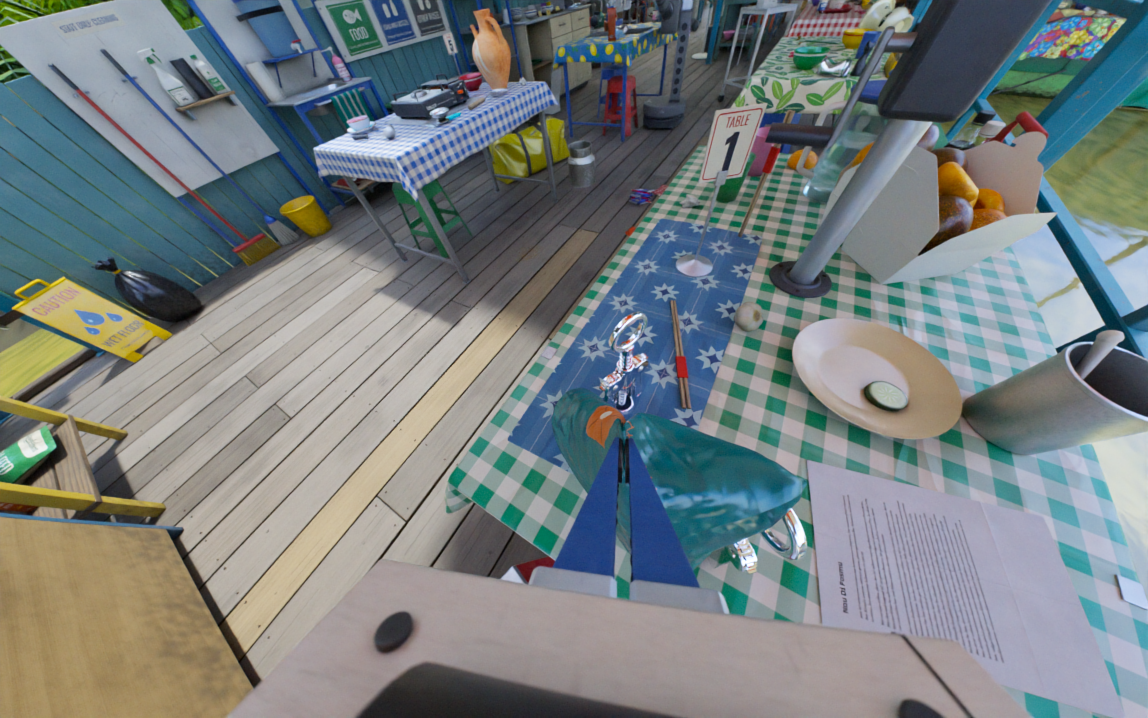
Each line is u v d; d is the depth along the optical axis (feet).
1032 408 0.930
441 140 4.246
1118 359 0.868
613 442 0.518
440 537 3.218
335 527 3.385
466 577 0.194
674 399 1.322
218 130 6.177
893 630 0.812
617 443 0.513
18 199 4.542
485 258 6.334
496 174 7.801
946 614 0.816
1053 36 11.084
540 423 1.327
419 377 4.591
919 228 1.344
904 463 1.071
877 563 0.907
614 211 6.943
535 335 4.855
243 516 3.559
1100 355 0.853
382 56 8.414
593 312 1.707
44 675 1.662
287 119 7.233
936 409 1.123
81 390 5.299
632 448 0.493
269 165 7.272
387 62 8.579
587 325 1.648
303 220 7.424
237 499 3.701
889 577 0.883
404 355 4.900
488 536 3.178
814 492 1.046
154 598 2.574
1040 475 0.991
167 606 2.588
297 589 3.048
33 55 4.075
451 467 3.679
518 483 1.183
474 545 3.139
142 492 3.884
